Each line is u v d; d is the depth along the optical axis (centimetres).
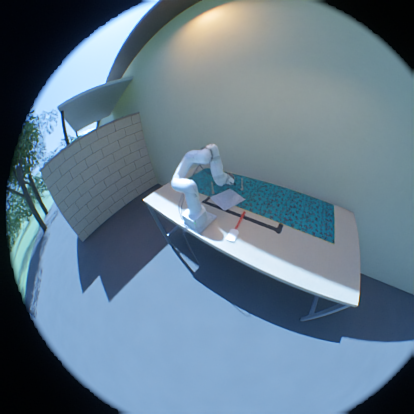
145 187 273.8
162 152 210.1
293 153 98.4
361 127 50.7
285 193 106.8
